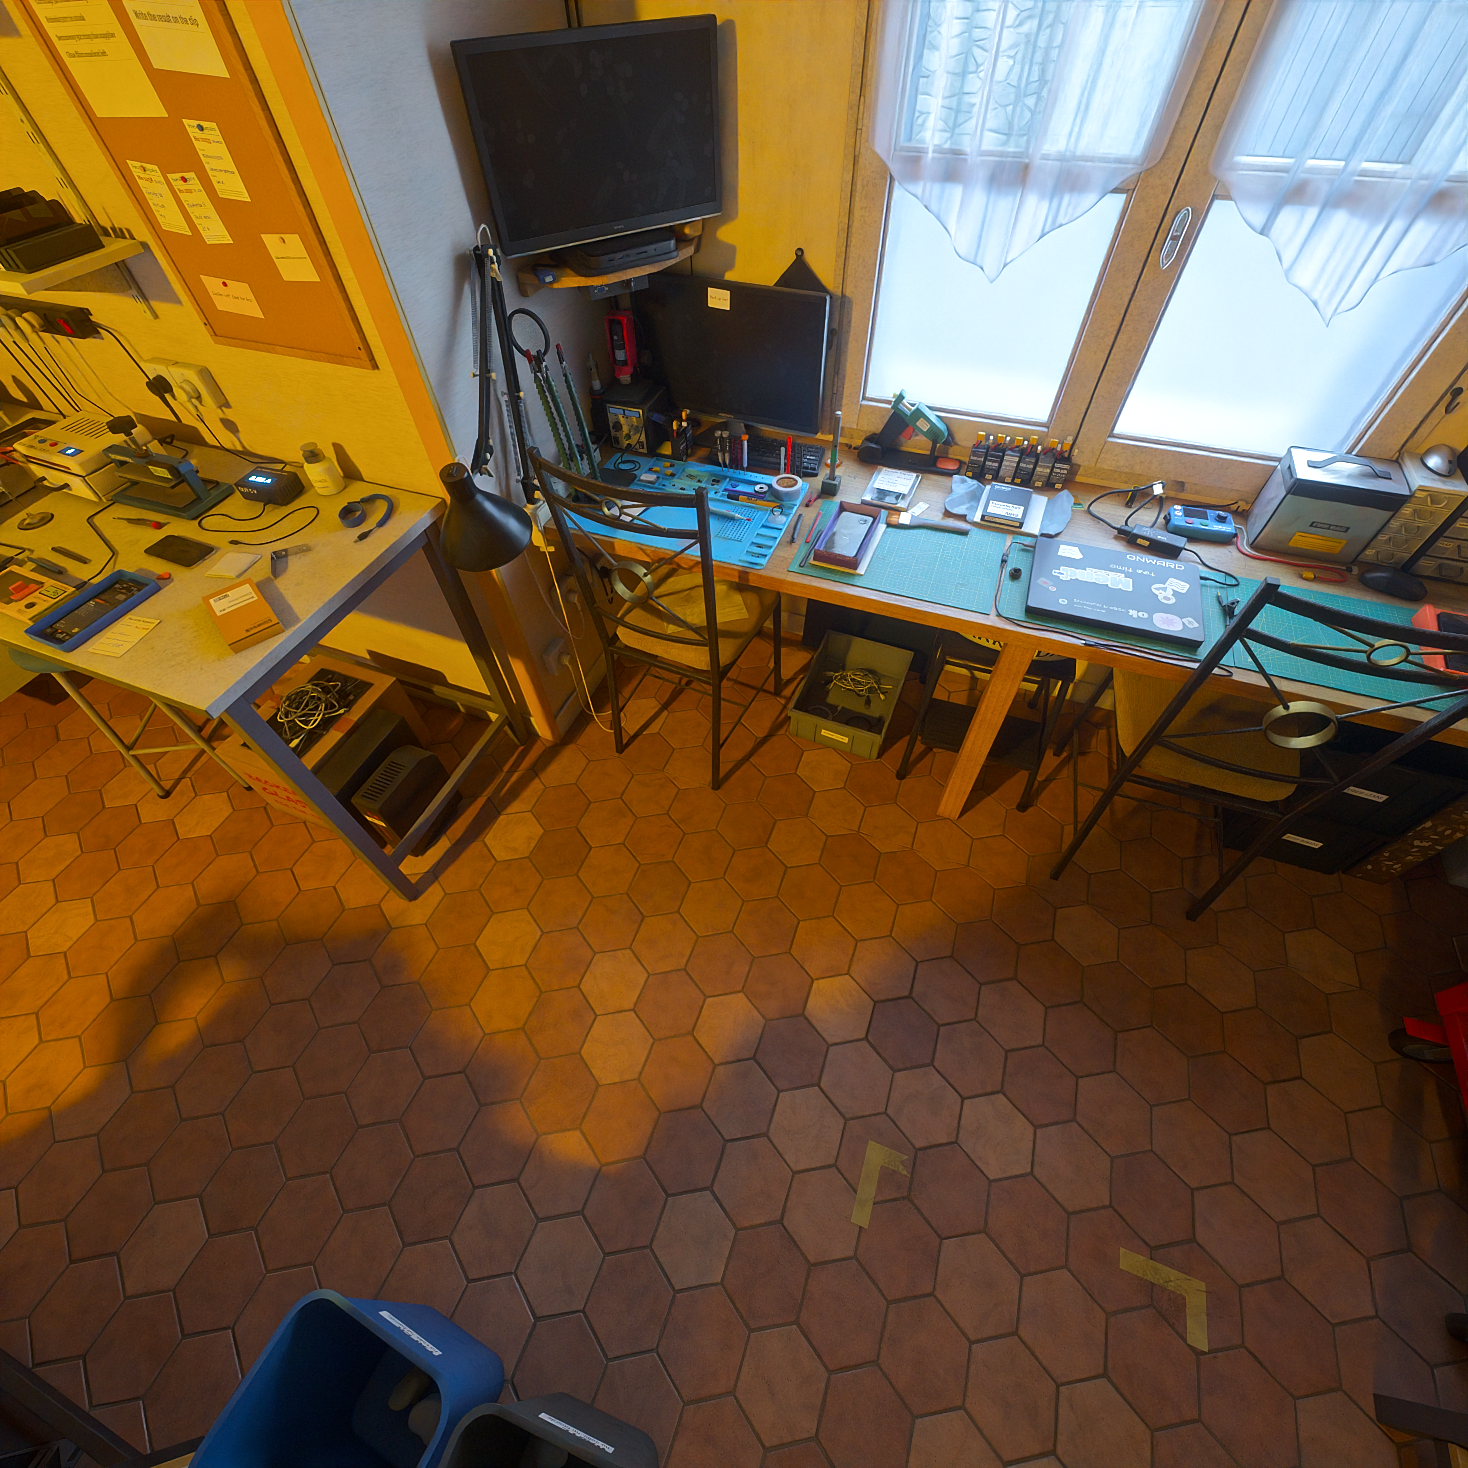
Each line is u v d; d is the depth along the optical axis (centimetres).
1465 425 135.3
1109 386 150.8
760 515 164.3
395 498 150.7
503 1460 109.5
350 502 146.1
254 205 113.1
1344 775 130.6
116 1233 139.5
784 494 163.8
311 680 196.0
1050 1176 141.2
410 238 118.1
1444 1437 106.1
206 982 171.9
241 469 160.4
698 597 186.8
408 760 180.2
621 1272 133.3
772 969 169.9
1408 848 166.3
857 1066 155.4
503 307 138.0
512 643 183.7
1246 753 149.0
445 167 120.9
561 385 170.1
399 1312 114.1
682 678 233.9
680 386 179.8
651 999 166.1
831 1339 126.3
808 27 127.0
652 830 196.2
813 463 175.2
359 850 159.1
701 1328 127.8
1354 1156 141.9
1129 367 146.8
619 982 168.9
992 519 158.0
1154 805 179.5
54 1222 141.2
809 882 184.5
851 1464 116.2
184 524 146.5
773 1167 143.6
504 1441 108.3
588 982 169.1
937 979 167.2
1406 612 136.9
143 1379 125.5
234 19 93.8
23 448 149.1
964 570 149.1
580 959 172.9
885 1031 160.0
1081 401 155.1
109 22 99.2
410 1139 148.7
